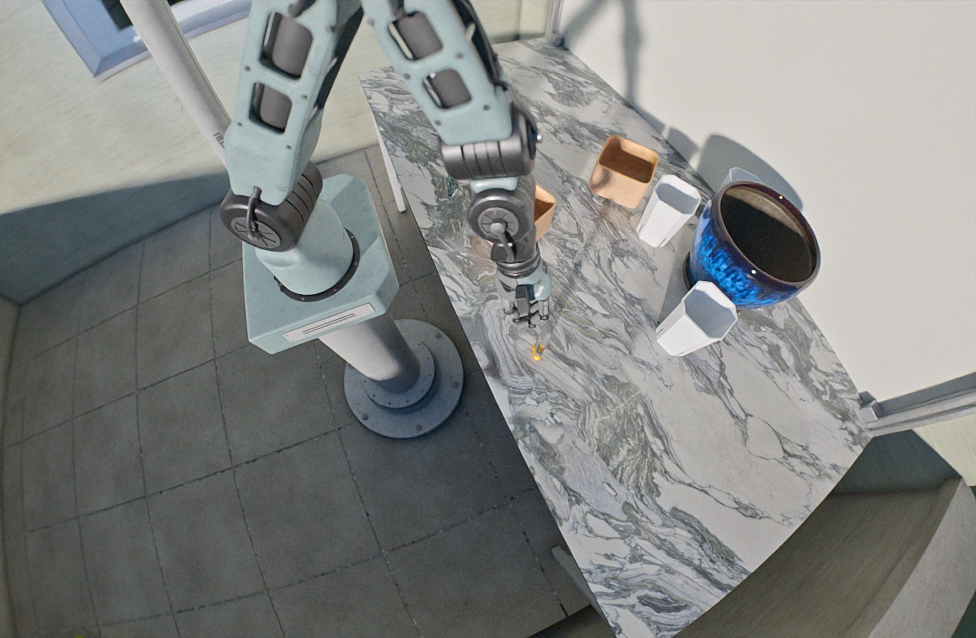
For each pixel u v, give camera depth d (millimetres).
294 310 547
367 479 1185
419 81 252
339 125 1797
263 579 955
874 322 585
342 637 891
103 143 1121
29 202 1027
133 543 909
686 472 576
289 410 1279
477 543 1104
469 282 742
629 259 793
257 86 272
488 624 961
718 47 716
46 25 642
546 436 603
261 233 414
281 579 965
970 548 386
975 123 303
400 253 1664
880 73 421
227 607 873
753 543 506
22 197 985
